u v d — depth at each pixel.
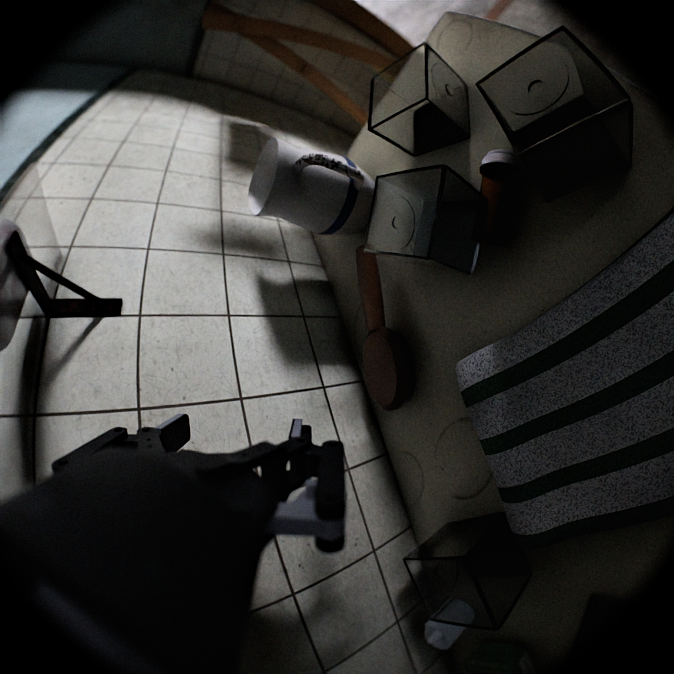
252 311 0.329
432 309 0.263
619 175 0.105
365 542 0.248
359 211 0.308
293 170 0.246
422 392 0.275
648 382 0.094
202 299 0.299
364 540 0.249
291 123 0.808
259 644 0.143
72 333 0.196
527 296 0.180
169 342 0.253
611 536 0.104
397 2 1.013
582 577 0.112
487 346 0.195
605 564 0.101
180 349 0.256
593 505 0.111
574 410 0.135
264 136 0.629
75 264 0.223
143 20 0.406
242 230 0.392
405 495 0.292
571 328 0.138
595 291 0.124
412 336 0.287
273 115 0.776
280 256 0.406
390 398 0.273
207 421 0.237
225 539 0.052
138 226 0.293
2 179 0.189
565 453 0.137
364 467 0.299
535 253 0.171
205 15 0.197
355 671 0.154
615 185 0.109
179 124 0.465
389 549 0.255
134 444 0.122
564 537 0.119
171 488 0.052
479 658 0.138
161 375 0.233
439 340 0.257
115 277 0.247
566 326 0.141
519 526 0.146
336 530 0.079
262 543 0.073
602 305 0.119
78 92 0.353
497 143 0.181
